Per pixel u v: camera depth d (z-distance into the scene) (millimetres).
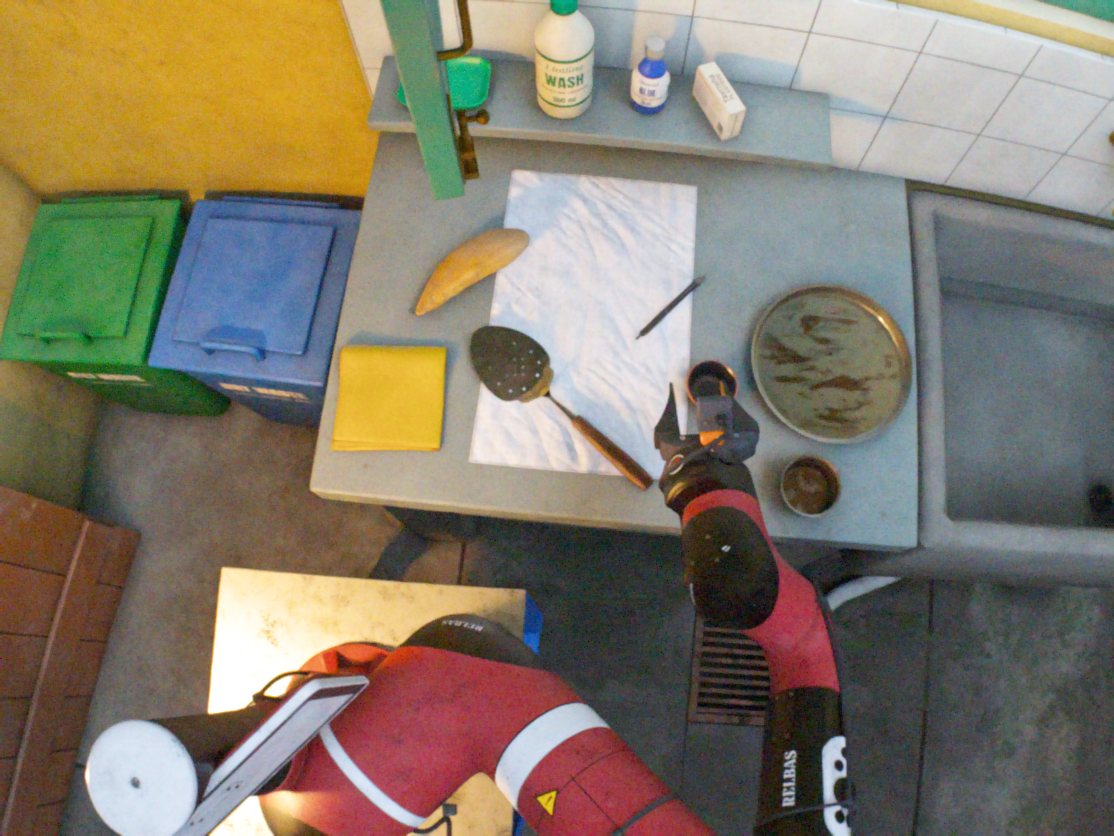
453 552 1857
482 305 1197
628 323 1189
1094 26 876
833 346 1182
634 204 1239
